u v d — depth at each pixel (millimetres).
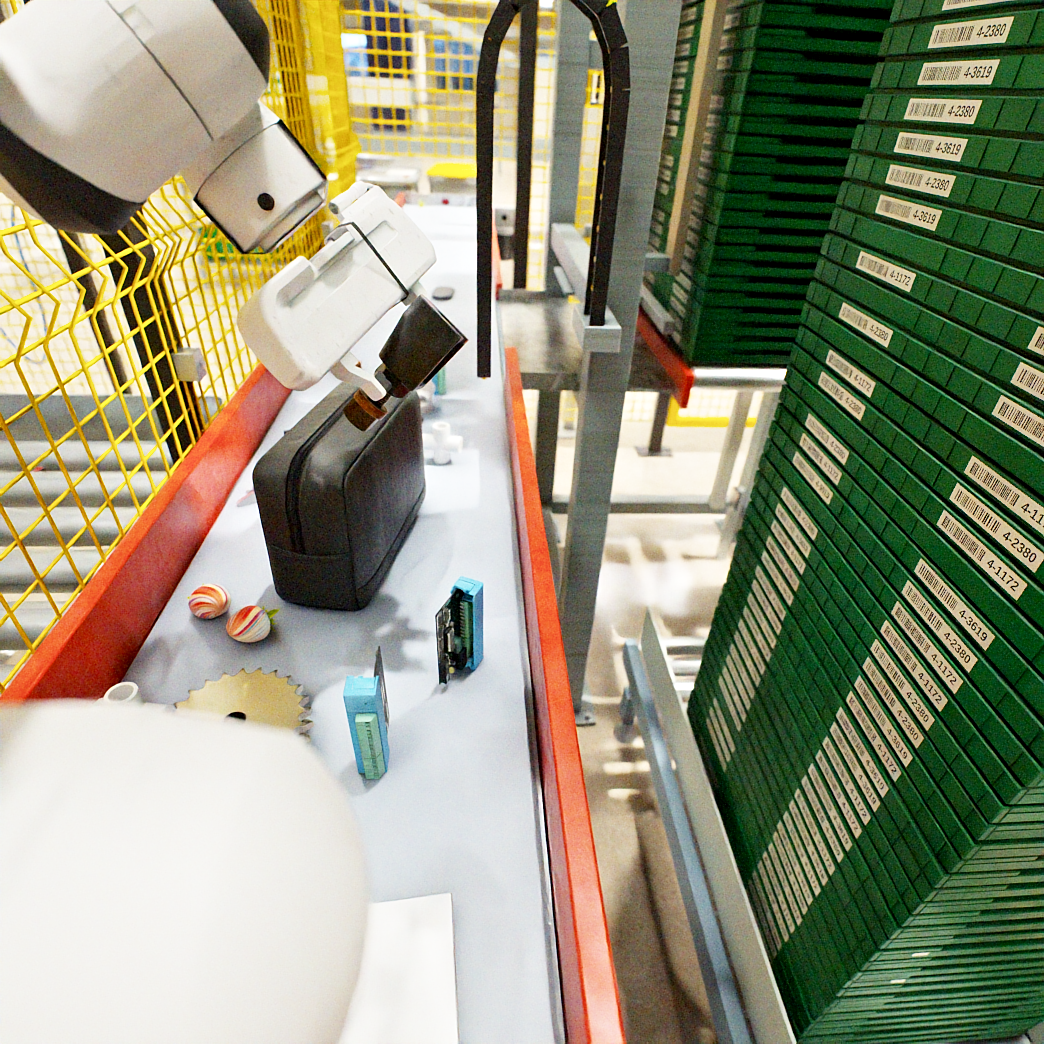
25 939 102
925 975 789
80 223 362
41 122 315
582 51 1575
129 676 644
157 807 120
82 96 326
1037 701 512
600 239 921
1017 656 531
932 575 630
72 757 126
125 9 321
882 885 710
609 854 1454
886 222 705
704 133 1178
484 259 926
